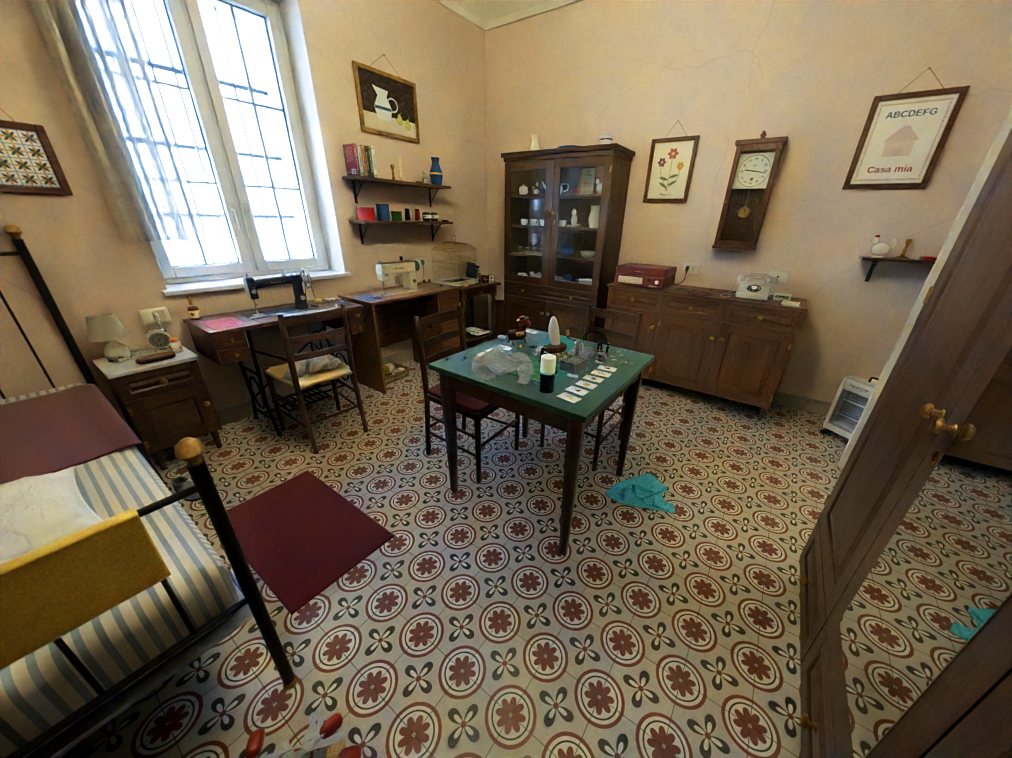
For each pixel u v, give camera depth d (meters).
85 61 1.690
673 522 1.810
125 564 0.728
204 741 1.018
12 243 1.650
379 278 2.933
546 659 1.231
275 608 1.364
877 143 2.248
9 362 1.728
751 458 2.325
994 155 1.548
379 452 2.275
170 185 1.991
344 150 2.659
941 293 1.001
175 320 2.172
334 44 2.467
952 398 0.776
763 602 1.439
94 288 1.882
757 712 1.113
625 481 2.082
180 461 2.141
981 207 0.919
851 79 2.231
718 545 1.688
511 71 3.406
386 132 2.890
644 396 3.110
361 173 2.681
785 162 2.526
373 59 2.693
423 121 3.153
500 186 3.872
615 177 2.883
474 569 1.538
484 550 1.627
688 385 2.966
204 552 0.962
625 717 1.093
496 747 1.023
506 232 3.526
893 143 2.211
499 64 3.449
